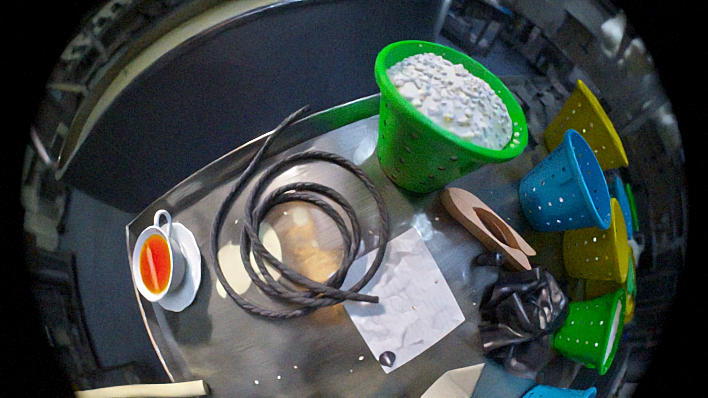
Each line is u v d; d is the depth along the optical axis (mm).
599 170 179
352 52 846
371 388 203
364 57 911
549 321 185
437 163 184
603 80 915
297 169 288
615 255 130
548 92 523
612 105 978
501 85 177
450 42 1962
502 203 303
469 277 260
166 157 743
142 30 773
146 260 175
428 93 154
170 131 647
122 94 309
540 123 411
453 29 1797
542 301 215
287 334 219
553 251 285
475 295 252
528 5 1311
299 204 272
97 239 857
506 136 171
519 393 190
